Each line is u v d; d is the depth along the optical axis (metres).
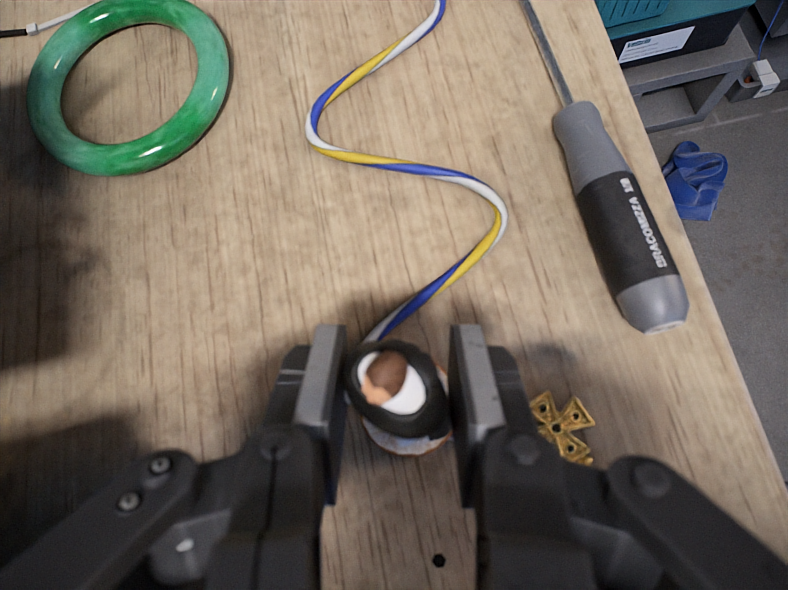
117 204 0.194
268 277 0.179
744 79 1.102
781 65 1.100
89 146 0.190
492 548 0.067
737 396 0.152
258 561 0.066
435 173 0.178
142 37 0.215
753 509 0.144
